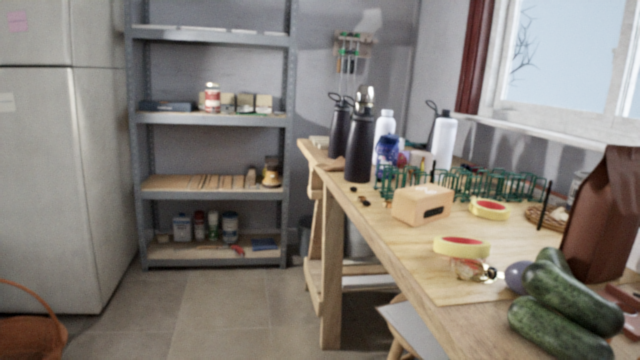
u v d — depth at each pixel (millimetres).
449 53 1832
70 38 1293
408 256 669
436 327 498
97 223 1597
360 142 1089
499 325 481
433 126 1285
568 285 413
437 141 1177
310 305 1874
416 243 726
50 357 1189
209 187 2018
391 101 2385
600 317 393
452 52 1804
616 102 995
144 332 1570
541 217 816
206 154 2273
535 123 1325
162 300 1814
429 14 2030
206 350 1502
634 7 913
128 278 1979
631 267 643
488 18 1552
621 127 981
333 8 2139
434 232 787
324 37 2183
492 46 1567
